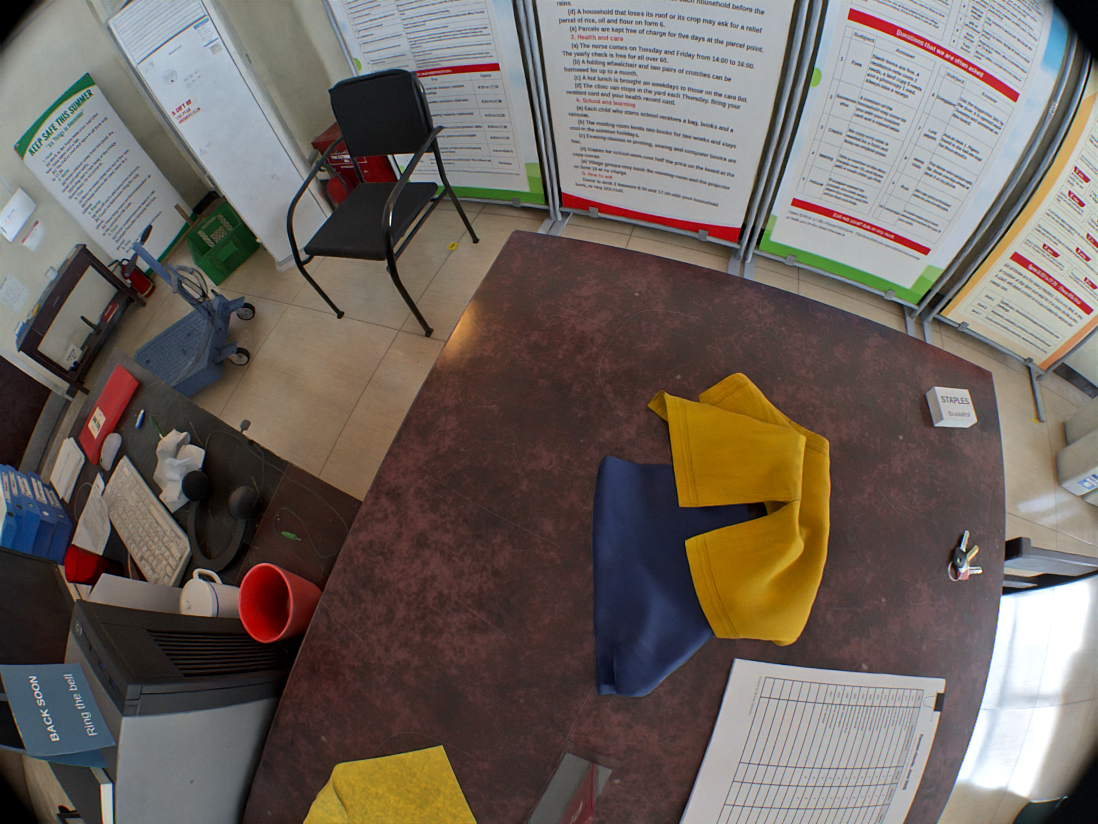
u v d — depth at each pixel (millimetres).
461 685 364
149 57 795
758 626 324
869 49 659
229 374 1767
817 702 298
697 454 434
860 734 269
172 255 2550
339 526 570
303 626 456
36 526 521
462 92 1353
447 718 349
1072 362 1017
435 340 1647
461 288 1756
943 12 411
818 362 468
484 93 1334
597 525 408
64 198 1449
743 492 394
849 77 769
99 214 1794
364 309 1792
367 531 449
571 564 409
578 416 480
